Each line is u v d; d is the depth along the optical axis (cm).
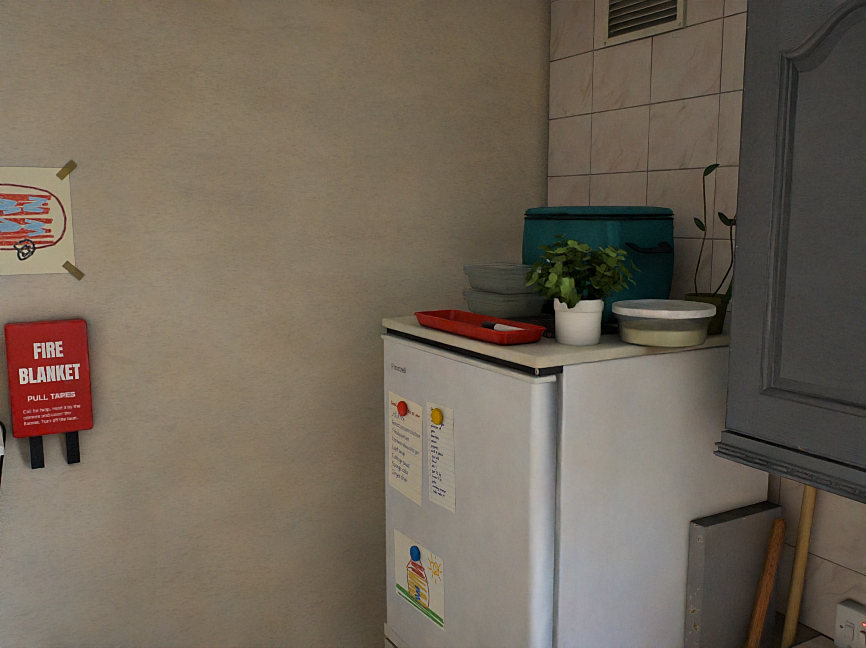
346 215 195.0
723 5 169.0
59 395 164.3
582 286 138.4
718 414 151.4
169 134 172.4
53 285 164.9
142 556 180.9
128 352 173.8
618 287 137.7
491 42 209.1
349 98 191.6
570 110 213.1
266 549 195.6
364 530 208.5
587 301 137.0
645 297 167.2
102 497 174.9
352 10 189.3
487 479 142.8
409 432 167.0
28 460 166.7
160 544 182.5
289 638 201.7
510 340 138.1
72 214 165.0
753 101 126.9
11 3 155.0
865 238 112.9
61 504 171.0
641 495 143.9
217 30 174.6
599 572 141.1
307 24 184.3
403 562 174.1
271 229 186.2
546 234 176.8
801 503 161.7
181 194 175.2
